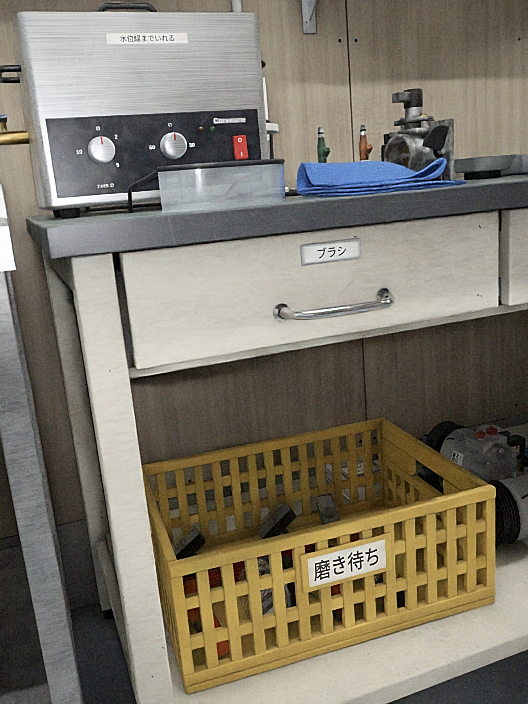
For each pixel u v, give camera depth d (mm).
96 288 654
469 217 789
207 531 1255
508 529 1158
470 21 1515
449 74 1523
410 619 1003
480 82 1556
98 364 669
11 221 1258
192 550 1191
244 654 936
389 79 1473
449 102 1537
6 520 1367
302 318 698
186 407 1457
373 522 946
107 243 616
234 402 1496
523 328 1748
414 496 1234
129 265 658
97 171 820
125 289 664
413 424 1683
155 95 828
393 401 1648
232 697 902
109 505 704
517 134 1621
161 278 672
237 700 896
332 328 753
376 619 986
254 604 915
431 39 1490
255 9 1339
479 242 801
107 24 792
